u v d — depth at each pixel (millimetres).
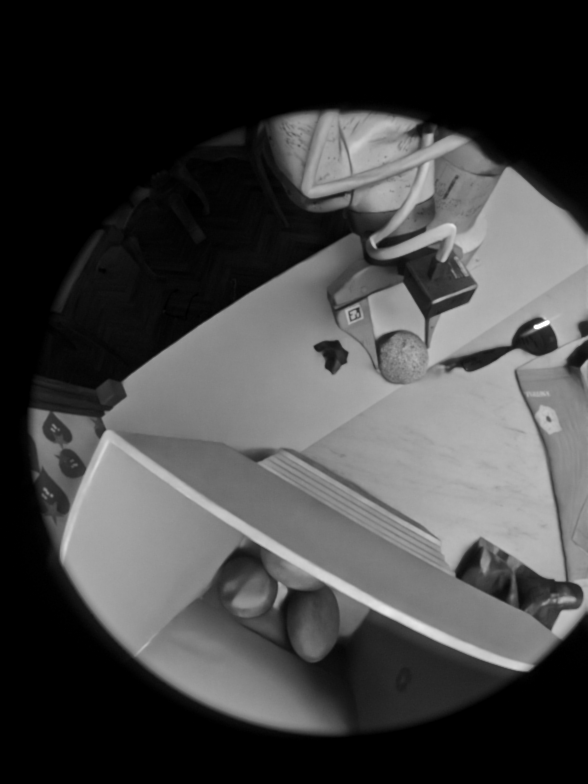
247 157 927
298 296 391
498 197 404
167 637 204
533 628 114
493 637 81
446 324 385
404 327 385
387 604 69
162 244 1333
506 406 373
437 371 378
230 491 87
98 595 98
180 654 196
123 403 381
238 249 1321
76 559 77
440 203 269
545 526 359
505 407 373
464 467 367
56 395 278
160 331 1290
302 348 384
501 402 374
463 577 331
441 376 378
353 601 351
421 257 200
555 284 390
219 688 185
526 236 397
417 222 203
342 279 260
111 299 1311
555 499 362
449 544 359
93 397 354
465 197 250
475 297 388
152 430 377
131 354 1283
